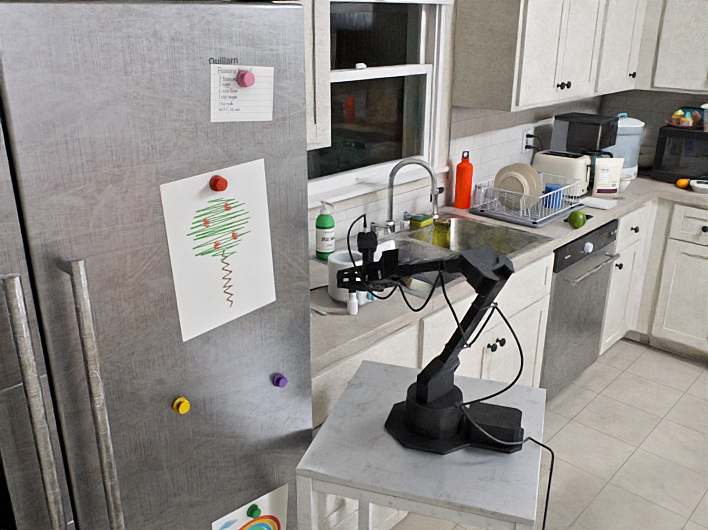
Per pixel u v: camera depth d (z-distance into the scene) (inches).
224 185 43.19
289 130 47.08
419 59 110.28
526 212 116.21
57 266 36.77
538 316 106.37
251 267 47.58
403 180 107.83
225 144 43.30
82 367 39.63
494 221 111.43
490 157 128.44
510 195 112.32
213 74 41.30
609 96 158.11
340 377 71.28
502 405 61.35
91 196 37.40
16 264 35.25
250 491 53.49
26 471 38.61
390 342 76.65
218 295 45.96
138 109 38.20
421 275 93.34
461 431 56.89
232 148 43.80
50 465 36.99
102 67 36.05
